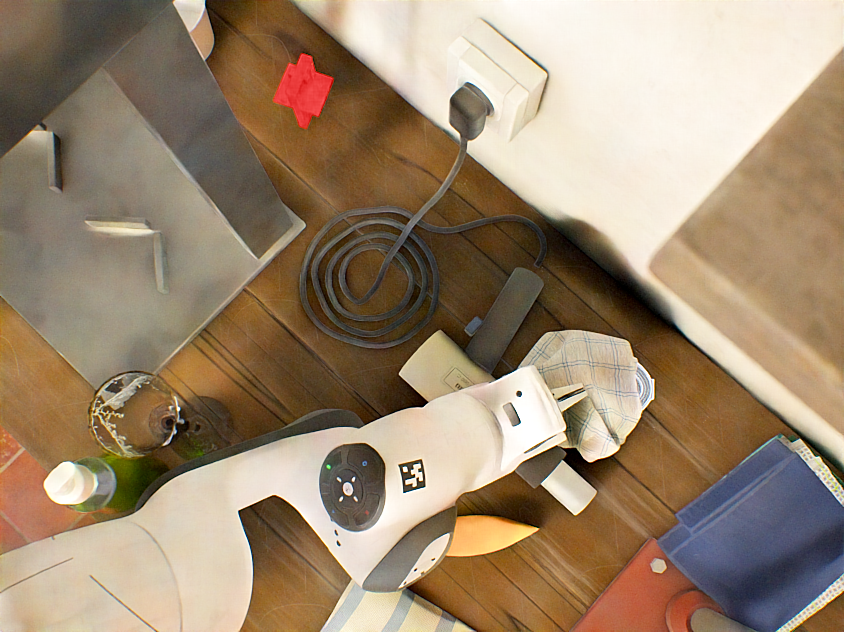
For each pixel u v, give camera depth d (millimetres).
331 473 626
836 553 836
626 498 882
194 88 577
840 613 859
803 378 186
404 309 922
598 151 725
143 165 943
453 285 928
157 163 944
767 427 896
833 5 414
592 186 791
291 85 879
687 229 184
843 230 184
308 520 717
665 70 559
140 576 462
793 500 847
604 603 848
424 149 960
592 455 865
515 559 870
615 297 925
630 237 820
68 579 437
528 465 834
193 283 916
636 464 889
